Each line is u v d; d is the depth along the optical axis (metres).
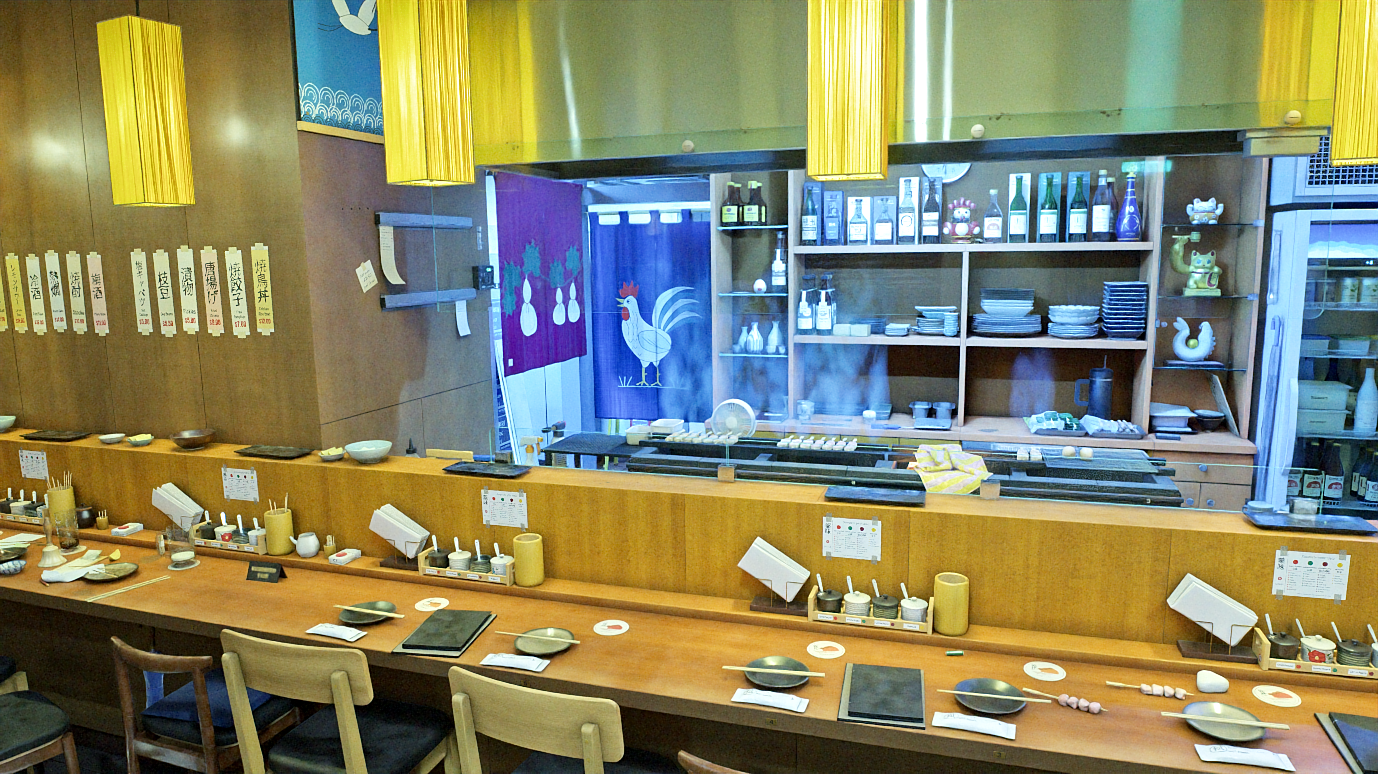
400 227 3.394
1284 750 1.667
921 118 2.263
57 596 2.553
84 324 3.299
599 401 5.110
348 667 2.012
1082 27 2.113
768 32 2.350
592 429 5.200
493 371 4.099
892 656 2.115
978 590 2.203
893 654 2.125
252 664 2.089
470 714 1.905
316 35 2.904
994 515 2.169
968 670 2.035
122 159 2.752
